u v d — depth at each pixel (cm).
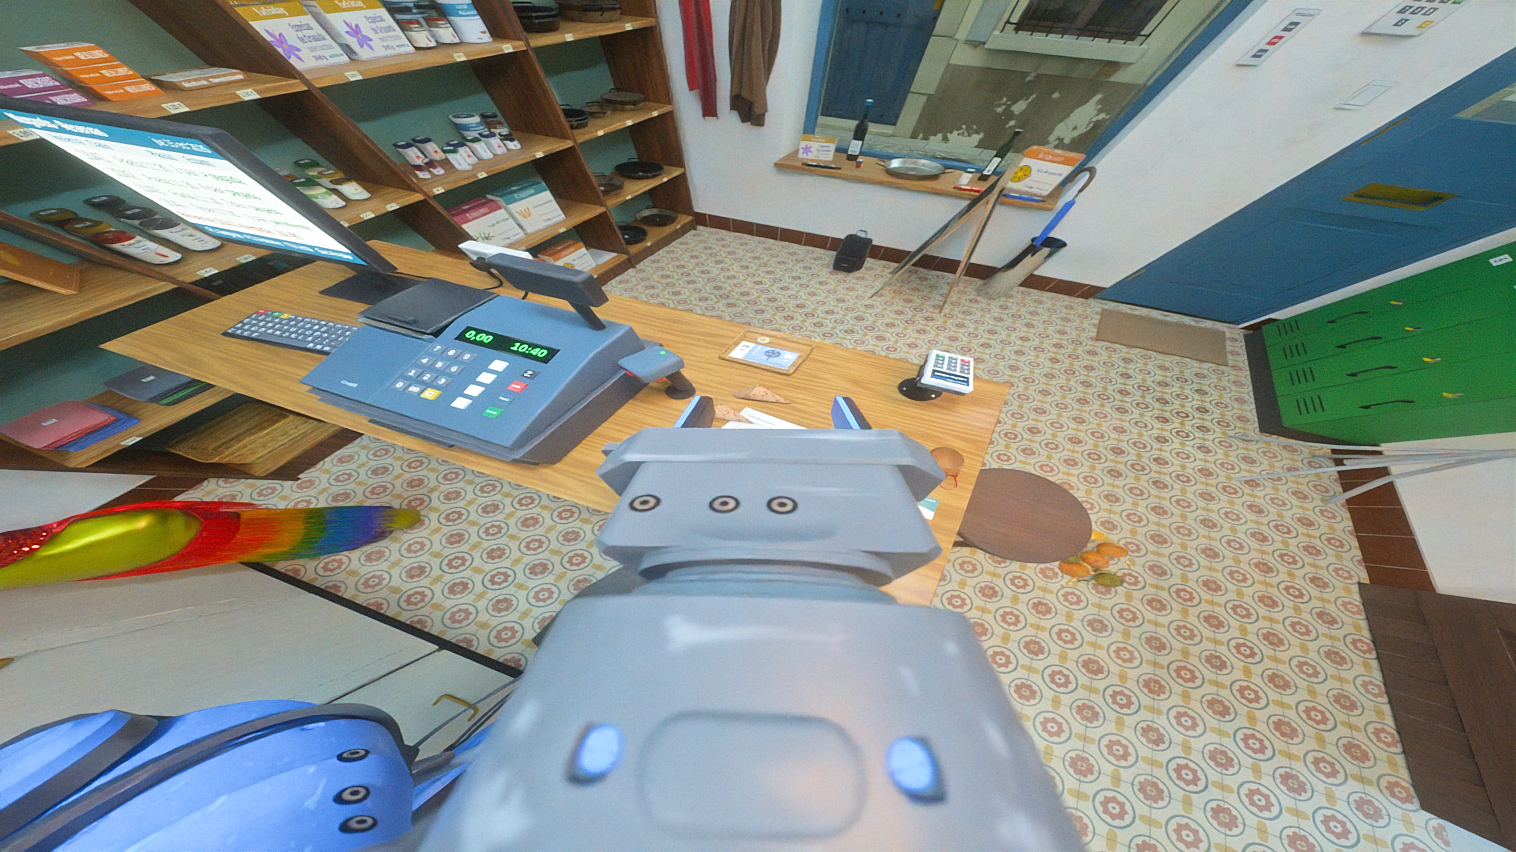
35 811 9.4
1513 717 93.5
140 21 80.4
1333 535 141.2
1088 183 155.9
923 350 194.2
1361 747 104.4
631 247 220.8
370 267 62.0
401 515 126.5
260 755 10.4
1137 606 124.3
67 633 73.2
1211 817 95.2
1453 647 106.3
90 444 96.6
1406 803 97.9
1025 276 199.8
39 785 9.7
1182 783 98.9
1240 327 212.8
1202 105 128.4
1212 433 168.1
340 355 50.4
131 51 81.6
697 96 175.9
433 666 94.9
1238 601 126.2
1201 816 95.3
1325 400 152.8
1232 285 193.1
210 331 70.2
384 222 136.0
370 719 13.3
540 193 155.4
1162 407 176.3
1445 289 142.5
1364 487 136.9
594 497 53.1
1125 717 106.7
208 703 67.5
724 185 222.2
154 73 85.0
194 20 78.1
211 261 93.1
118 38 79.7
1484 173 126.4
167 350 67.0
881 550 7.2
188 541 78.6
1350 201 144.4
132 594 88.2
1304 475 156.5
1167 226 170.7
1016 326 208.1
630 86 172.9
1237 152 137.9
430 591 120.3
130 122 41.8
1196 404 178.1
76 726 11.3
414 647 100.0
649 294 214.7
